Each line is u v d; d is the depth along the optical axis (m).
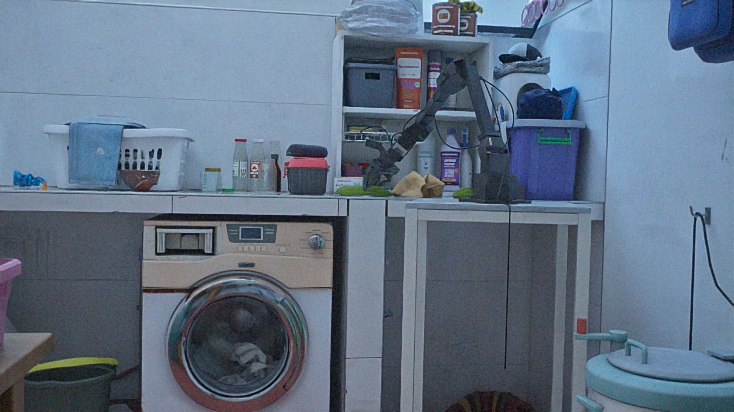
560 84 2.865
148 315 2.303
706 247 1.860
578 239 1.846
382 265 2.376
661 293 2.122
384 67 2.751
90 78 2.830
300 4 2.946
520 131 2.588
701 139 1.943
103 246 2.863
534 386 3.078
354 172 2.757
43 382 2.231
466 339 3.103
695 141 1.970
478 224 3.091
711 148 1.899
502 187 1.914
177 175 2.597
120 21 2.839
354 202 2.354
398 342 3.059
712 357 1.605
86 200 2.229
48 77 2.807
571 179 2.601
